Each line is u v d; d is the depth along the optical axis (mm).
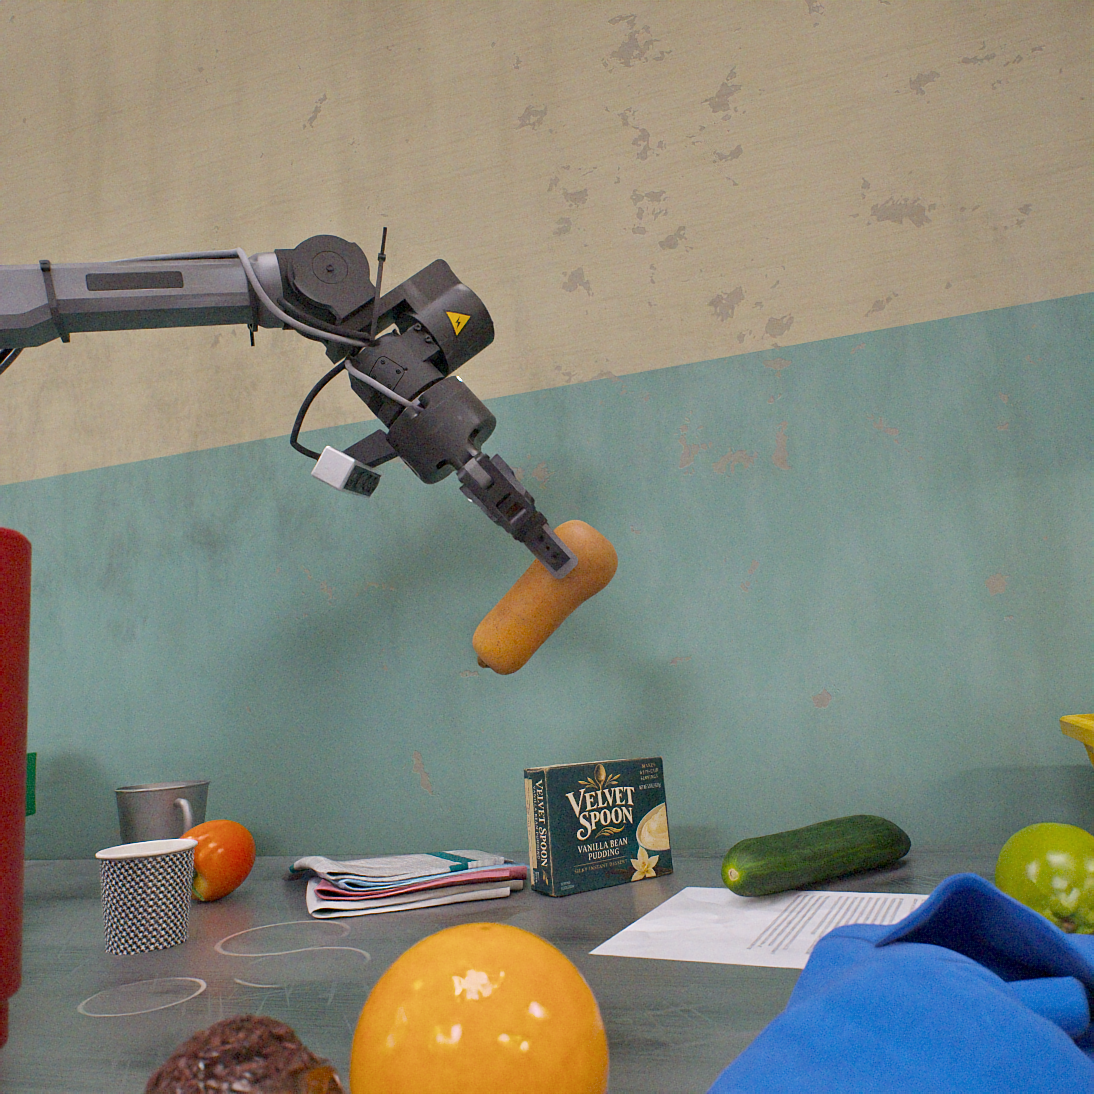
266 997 461
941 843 758
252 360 1046
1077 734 595
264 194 1074
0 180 1216
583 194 943
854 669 798
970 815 754
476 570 923
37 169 1197
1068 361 778
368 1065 243
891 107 855
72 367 1131
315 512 992
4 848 293
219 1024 249
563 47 974
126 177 1146
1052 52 816
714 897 608
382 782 924
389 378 671
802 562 824
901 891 589
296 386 1022
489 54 1002
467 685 909
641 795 693
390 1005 249
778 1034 284
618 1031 381
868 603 801
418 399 667
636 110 937
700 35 926
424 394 663
